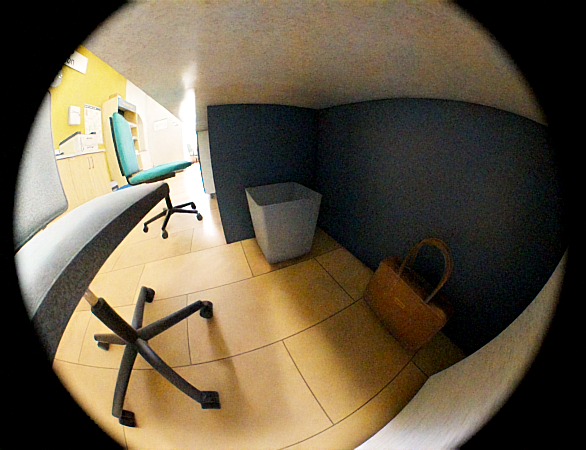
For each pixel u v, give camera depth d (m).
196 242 0.848
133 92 1.617
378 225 0.587
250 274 0.653
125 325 0.207
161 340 0.331
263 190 0.787
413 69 0.158
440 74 0.128
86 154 0.636
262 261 0.729
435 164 0.322
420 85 0.208
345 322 0.452
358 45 0.142
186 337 0.368
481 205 0.218
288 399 0.245
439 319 0.233
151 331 0.271
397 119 0.382
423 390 0.154
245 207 0.799
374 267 0.643
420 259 0.430
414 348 0.287
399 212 0.486
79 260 0.059
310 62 0.231
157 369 0.192
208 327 0.418
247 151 0.675
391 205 0.511
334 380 0.286
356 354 0.348
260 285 0.602
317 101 0.557
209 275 0.631
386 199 0.526
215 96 0.405
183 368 0.274
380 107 0.418
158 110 2.675
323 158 0.806
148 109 2.494
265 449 0.114
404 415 0.116
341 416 0.191
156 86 0.201
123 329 0.195
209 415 0.173
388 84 0.268
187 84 0.256
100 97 0.721
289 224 0.631
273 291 0.578
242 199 0.772
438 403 0.078
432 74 0.142
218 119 0.546
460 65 0.071
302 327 0.445
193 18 0.059
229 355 0.346
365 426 0.151
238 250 0.798
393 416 0.153
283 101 0.571
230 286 0.588
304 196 0.769
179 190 1.961
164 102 0.315
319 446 0.122
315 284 0.609
